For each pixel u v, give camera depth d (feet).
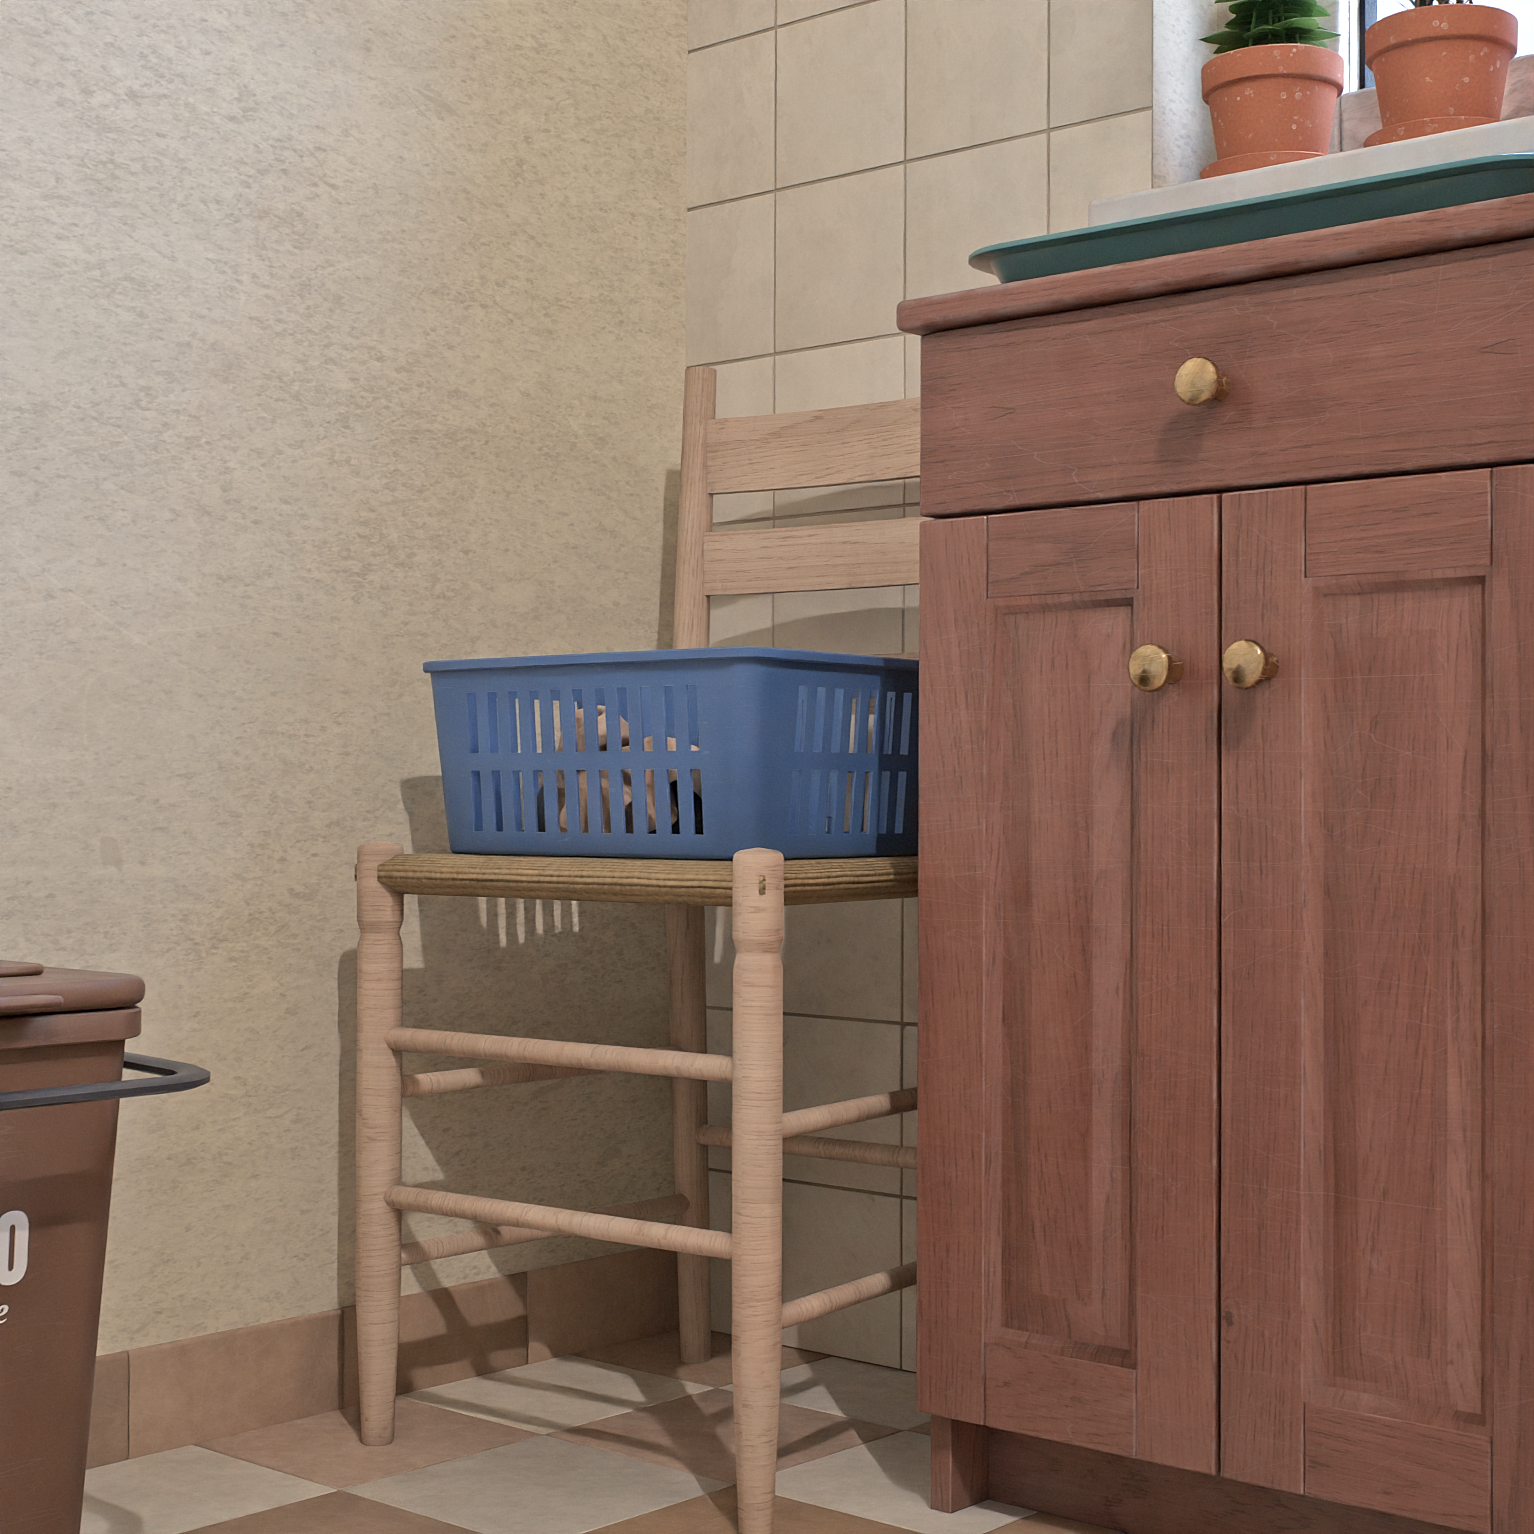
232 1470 5.686
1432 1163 4.549
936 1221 5.321
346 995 6.315
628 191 7.145
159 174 5.891
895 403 6.496
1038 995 5.156
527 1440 5.968
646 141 7.206
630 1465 5.747
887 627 6.790
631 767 5.653
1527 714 4.431
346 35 6.338
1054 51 6.439
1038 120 6.470
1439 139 5.512
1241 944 4.822
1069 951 5.104
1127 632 5.043
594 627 7.024
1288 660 4.762
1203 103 6.431
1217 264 4.838
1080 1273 5.073
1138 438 5.003
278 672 6.154
